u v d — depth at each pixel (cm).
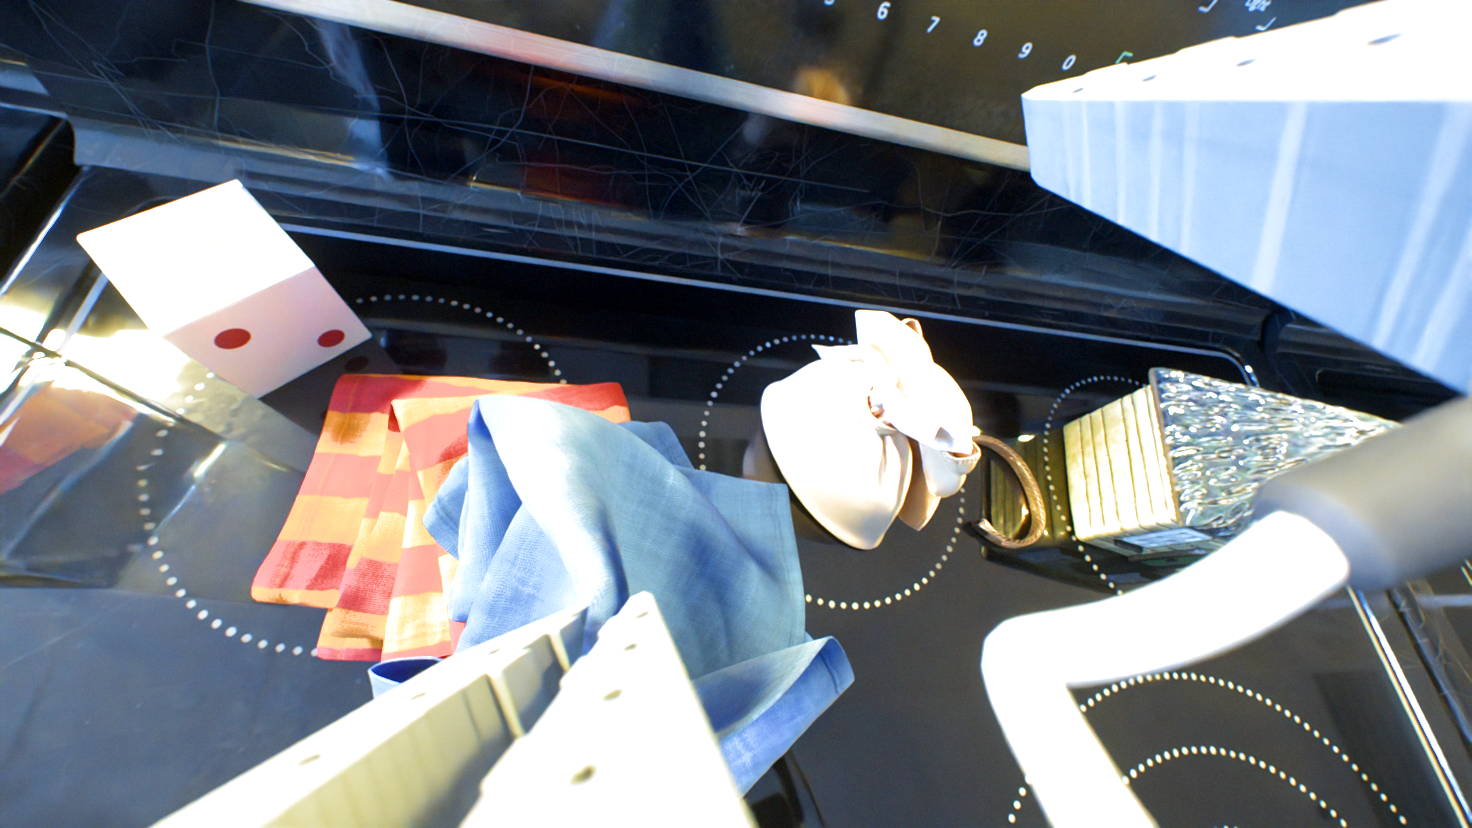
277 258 17.9
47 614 16.5
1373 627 29.6
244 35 19.8
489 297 24.8
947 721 21.8
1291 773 24.6
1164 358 34.9
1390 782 25.7
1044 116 7.3
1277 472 20.2
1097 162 6.7
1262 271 5.1
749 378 26.4
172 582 17.6
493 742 5.3
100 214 21.9
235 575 18.1
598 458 13.8
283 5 16.2
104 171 22.7
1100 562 26.9
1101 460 26.6
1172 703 24.6
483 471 17.5
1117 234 30.6
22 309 19.8
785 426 22.9
